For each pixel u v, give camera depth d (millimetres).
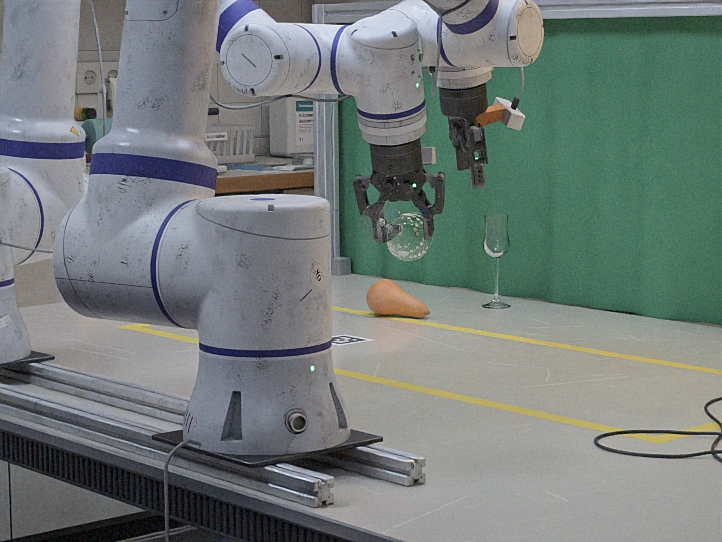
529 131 3419
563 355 2838
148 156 2128
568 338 2998
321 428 2044
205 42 2180
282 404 2027
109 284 2134
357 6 3687
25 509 3965
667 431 2271
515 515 1890
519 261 3468
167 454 2134
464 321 3188
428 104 3616
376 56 2485
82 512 4063
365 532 1843
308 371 2047
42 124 2744
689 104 3117
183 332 3096
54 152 2746
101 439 2245
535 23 2548
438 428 2315
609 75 3249
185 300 2073
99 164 2156
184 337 3042
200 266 2046
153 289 2094
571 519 1873
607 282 3301
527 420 2359
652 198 3195
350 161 3837
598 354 2845
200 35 2172
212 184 2187
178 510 2051
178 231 2079
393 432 2294
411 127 2542
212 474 2066
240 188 4242
